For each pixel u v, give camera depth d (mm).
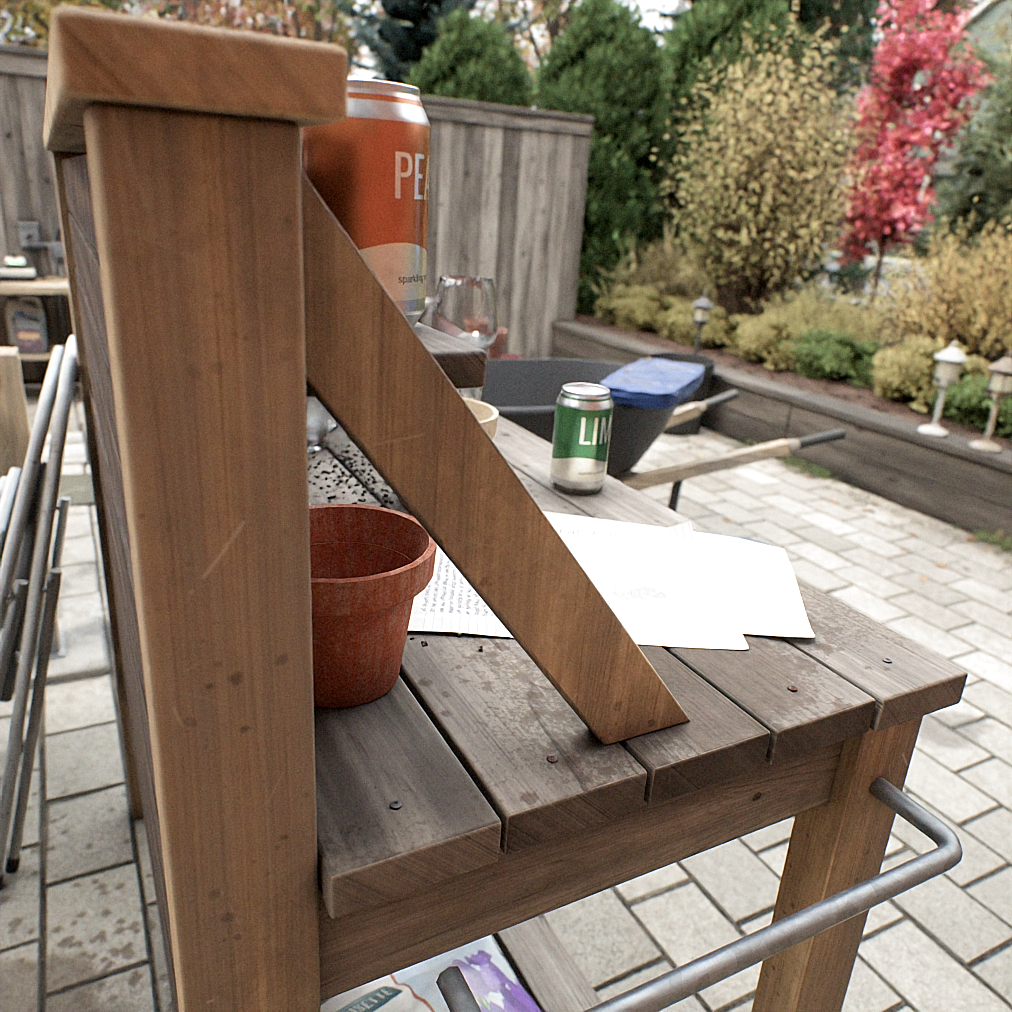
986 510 3465
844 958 737
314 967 445
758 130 5893
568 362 2984
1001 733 2143
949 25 5942
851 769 641
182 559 336
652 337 6338
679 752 522
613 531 862
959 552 3301
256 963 425
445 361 410
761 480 4033
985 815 1848
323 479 964
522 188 5849
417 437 388
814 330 5297
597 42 6956
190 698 358
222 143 292
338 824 446
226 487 334
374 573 602
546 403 2961
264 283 314
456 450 400
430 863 441
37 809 1684
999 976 1451
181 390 314
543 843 520
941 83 6074
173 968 845
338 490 932
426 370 378
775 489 3915
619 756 515
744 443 4673
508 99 6511
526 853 516
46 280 4523
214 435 325
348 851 428
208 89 274
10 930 1418
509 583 442
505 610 447
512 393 2914
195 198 294
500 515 425
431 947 504
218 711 367
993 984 1435
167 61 266
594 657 491
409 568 508
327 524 597
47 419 1270
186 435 320
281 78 283
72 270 1300
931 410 4345
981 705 2260
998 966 1471
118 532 858
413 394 379
